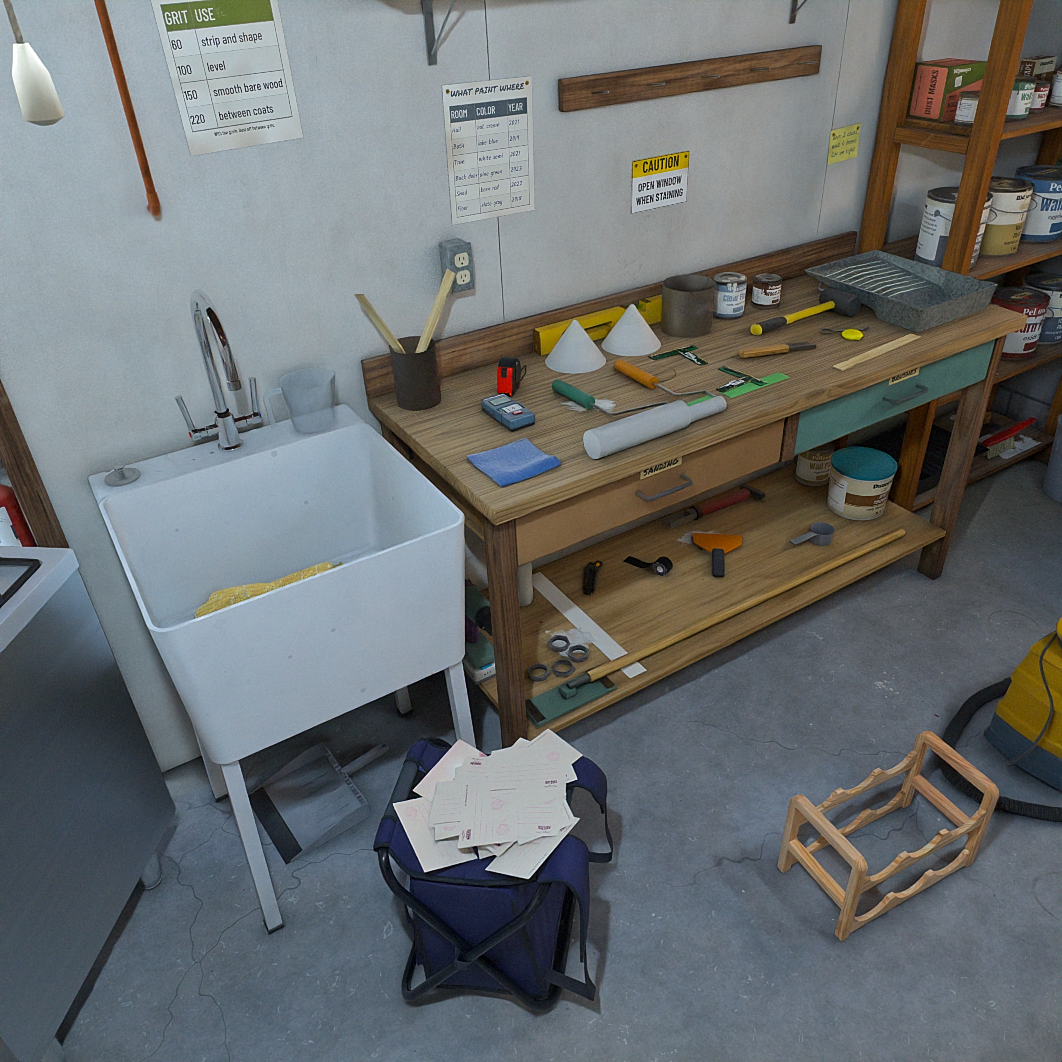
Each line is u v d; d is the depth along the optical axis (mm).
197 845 2056
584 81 1950
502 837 1520
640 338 2170
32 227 1541
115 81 1508
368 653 1621
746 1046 1640
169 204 1639
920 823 2027
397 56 1734
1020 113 2362
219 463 1801
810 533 2601
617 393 1998
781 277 2382
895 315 2251
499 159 1948
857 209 2634
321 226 1808
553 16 1865
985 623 2587
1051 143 2923
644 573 2540
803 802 1790
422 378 1928
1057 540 2912
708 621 2294
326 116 1715
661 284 2332
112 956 1837
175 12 1507
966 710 2264
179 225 1665
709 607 2402
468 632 2170
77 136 1515
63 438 1730
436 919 1557
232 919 1896
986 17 2552
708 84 2126
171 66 1540
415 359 1900
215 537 1858
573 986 1643
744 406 1919
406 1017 1709
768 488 2894
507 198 2002
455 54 1792
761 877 1929
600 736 2284
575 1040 1661
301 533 1963
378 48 1709
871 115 2488
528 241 2084
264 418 1935
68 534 1822
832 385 1987
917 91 2444
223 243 1722
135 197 1604
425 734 2314
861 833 2011
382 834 1546
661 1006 1707
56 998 1581
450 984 1705
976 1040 1633
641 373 2014
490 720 2346
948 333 2206
